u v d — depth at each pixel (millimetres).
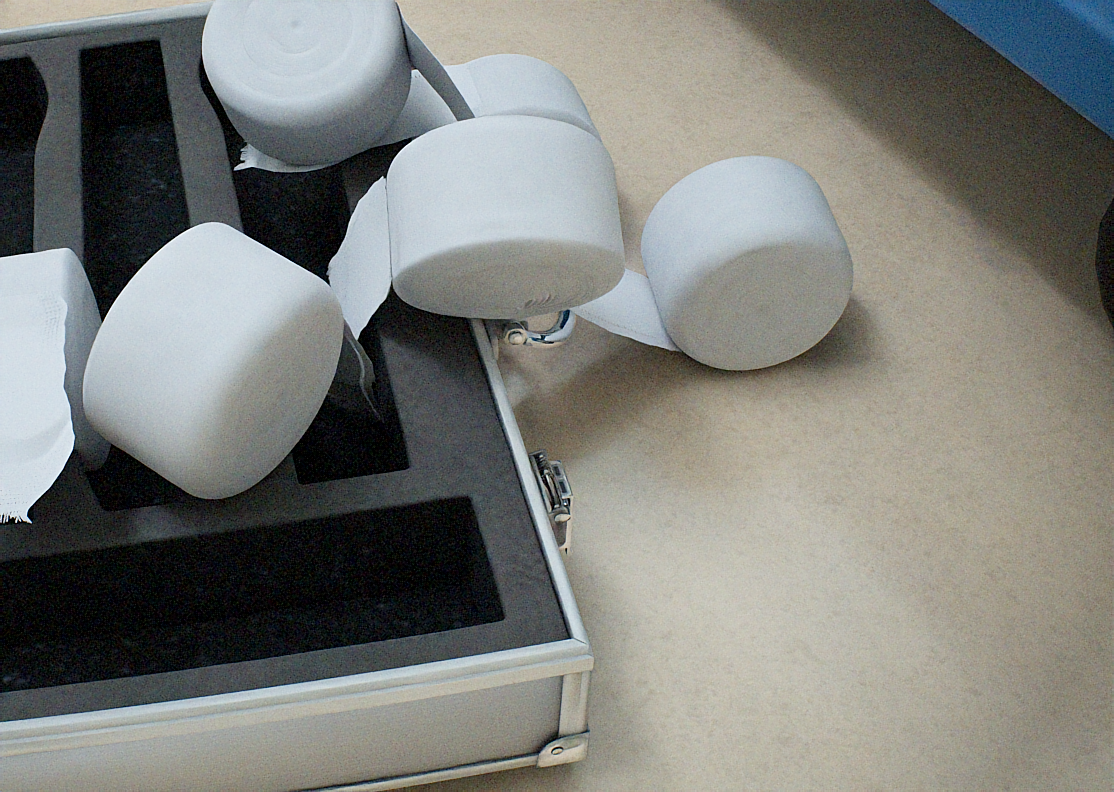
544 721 482
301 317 479
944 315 657
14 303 526
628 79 787
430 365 557
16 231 694
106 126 752
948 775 495
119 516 509
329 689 454
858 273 678
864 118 759
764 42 808
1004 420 611
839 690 523
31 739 447
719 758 506
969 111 762
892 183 722
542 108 646
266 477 520
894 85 779
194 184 640
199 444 469
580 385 635
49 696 456
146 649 523
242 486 501
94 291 645
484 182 512
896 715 514
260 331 468
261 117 609
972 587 552
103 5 851
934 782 493
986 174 725
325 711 458
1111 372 627
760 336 619
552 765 508
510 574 486
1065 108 762
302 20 615
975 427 609
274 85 607
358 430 597
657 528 580
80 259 608
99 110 745
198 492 487
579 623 468
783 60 796
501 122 520
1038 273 674
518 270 520
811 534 574
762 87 779
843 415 617
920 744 505
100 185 717
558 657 463
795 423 615
